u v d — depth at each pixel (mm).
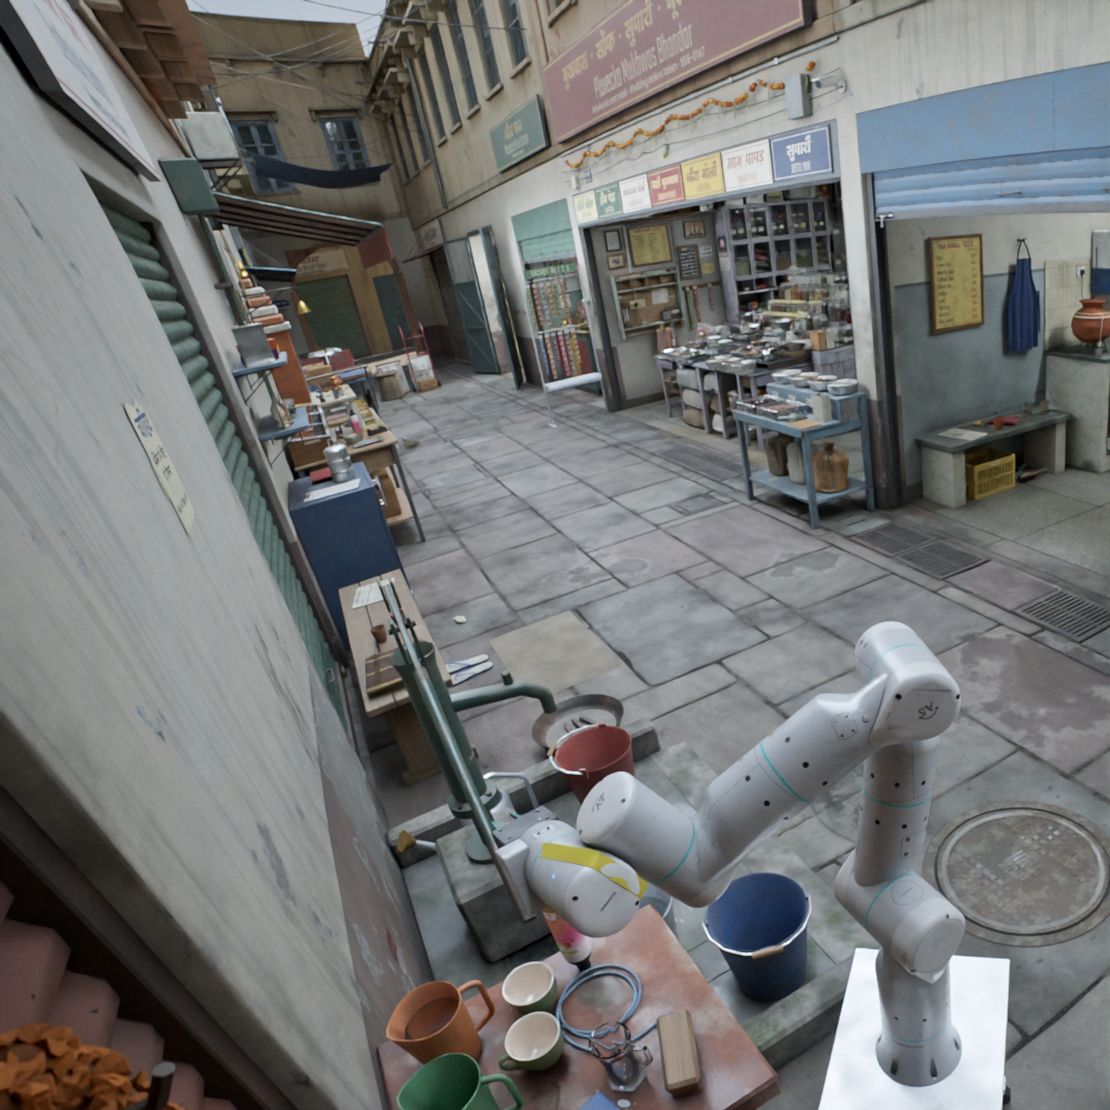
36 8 1865
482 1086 1044
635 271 8516
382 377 12038
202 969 758
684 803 2857
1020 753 2998
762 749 1001
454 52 9309
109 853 666
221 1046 768
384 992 1501
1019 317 5389
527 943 2291
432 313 16747
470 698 2058
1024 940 2244
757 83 4636
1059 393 5781
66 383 1046
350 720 3421
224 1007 787
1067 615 3909
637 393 9124
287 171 12239
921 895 1162
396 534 5896
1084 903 2348
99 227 1694
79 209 1578
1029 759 2963
